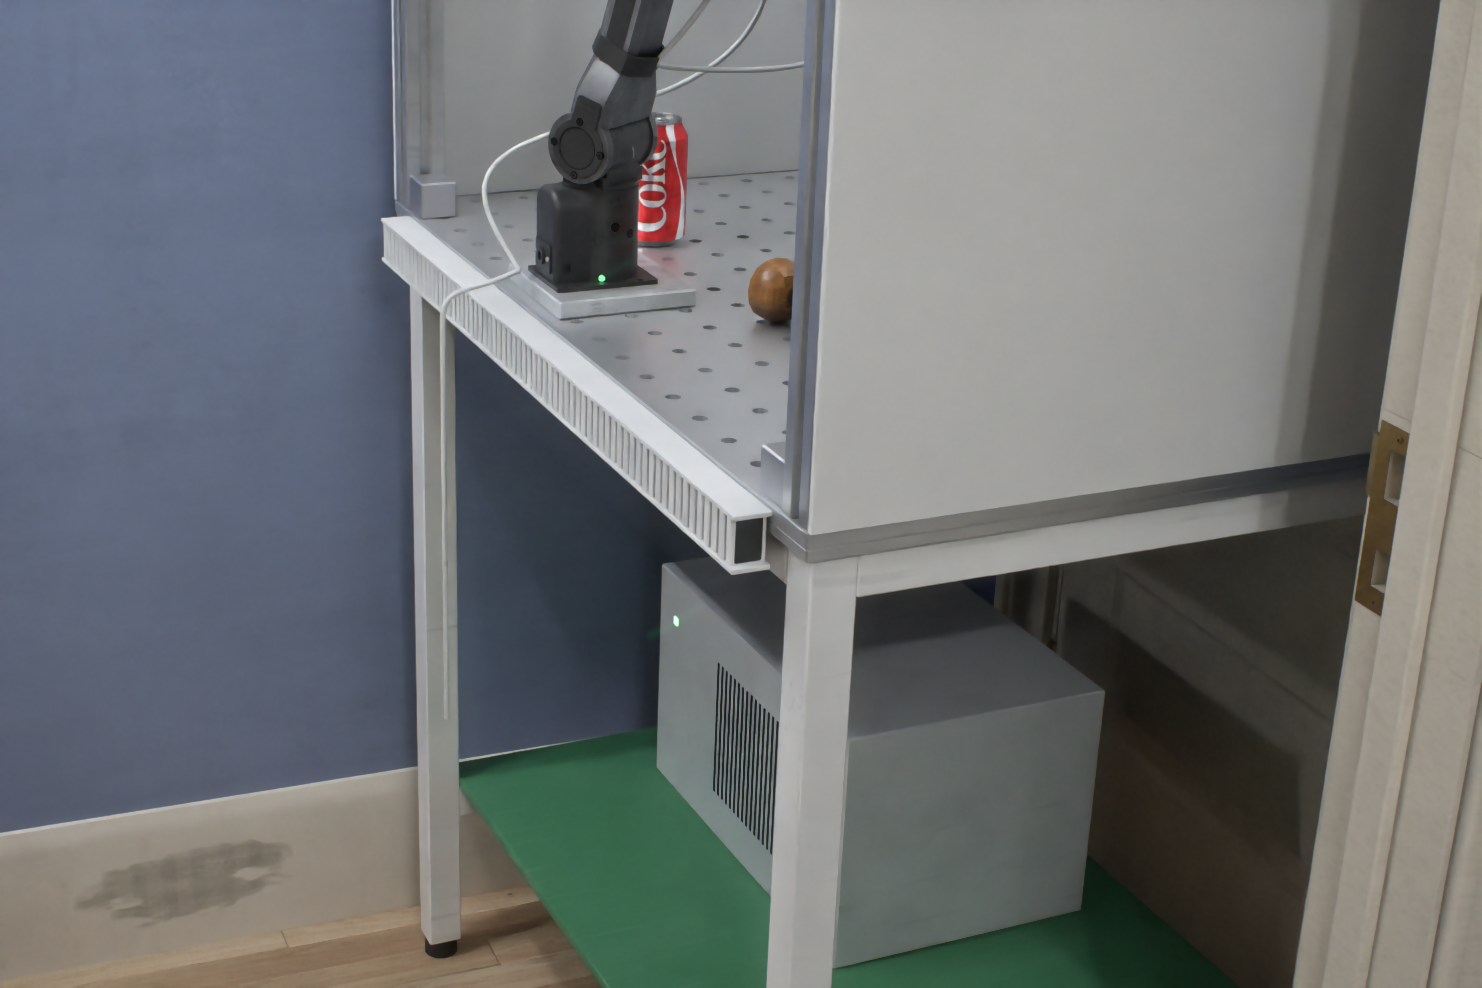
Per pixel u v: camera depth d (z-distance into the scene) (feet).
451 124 7.544
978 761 7.161
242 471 7.982
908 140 4.740
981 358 5.017
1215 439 5.392
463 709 8.682
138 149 7.436
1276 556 7.639
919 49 4.675
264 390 7.907
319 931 8.663
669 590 8.069
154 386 7.744
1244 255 5.233
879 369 4.911
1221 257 5.206
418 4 7.215
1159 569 8.316
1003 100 4.805
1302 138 5.186
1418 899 4.818
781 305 6.353
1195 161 5.078
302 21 7.501
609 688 8.910
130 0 7.256
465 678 8.637
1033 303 5.025
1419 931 4.826
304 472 8.076
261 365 7.871
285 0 7.454
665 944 7.311
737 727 7.664
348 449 8.112
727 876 7.714
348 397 8.041
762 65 7.958
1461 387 4.485
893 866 7.164
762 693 7.444
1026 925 7.496
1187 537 5.534
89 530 7.834
